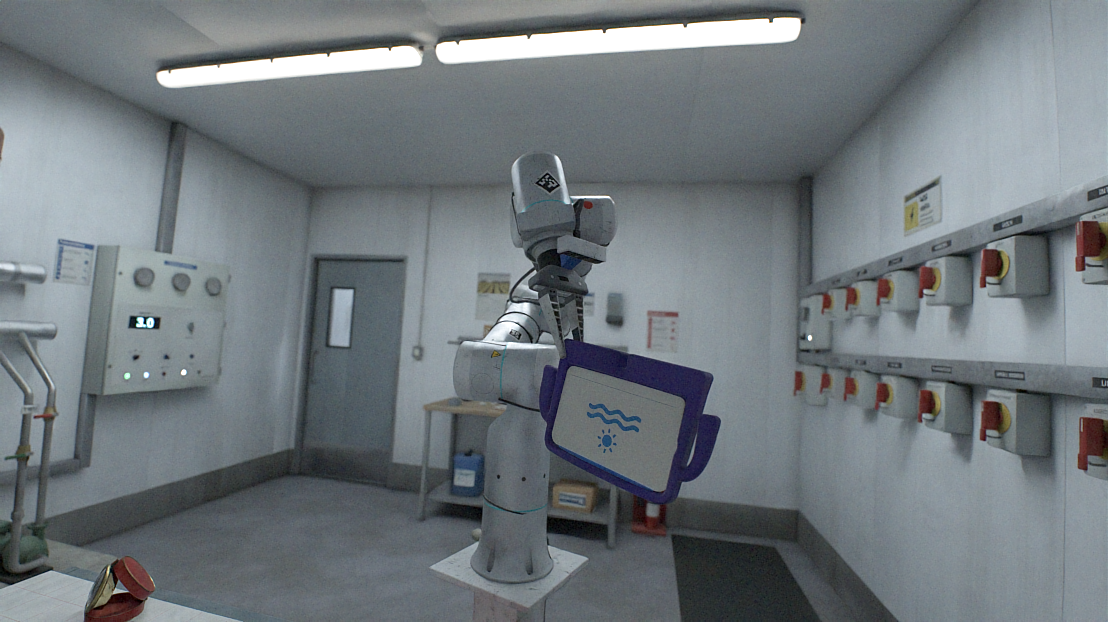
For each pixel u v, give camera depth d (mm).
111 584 648
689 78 2392
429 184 4395
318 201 4661
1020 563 1425
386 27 2115
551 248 802
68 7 2031
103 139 2820
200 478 3570
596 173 3858
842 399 2751
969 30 1776
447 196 4376
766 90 2454
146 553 2768
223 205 3686
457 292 4279
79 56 2435
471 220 4307
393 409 4313
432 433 4222
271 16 2066
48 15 2089
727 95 2531
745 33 1881
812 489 3306
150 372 2981
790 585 2866
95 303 2780
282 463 4412
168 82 2504
